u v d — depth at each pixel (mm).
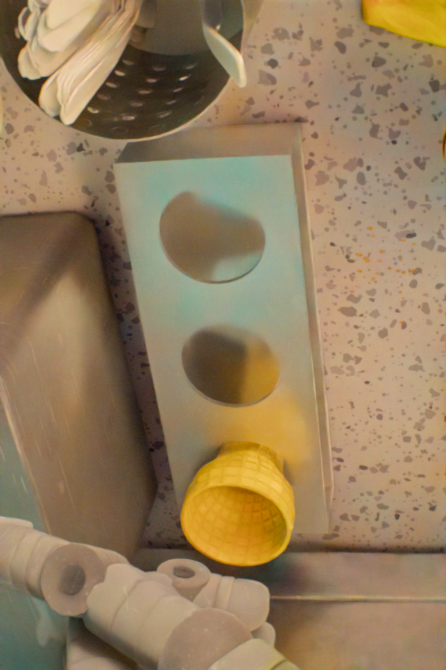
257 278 515
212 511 582
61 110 385
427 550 641
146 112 443
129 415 594
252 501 592
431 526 631
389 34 480
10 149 545
